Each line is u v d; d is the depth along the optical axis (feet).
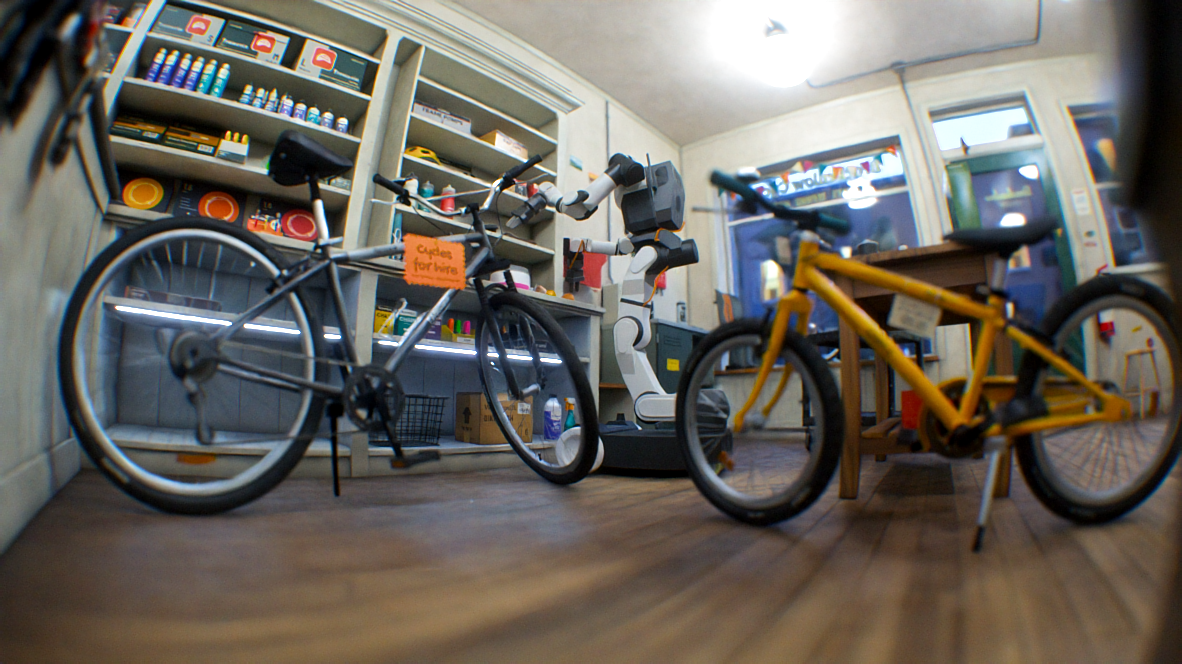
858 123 11.000
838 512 3.426
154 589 1.331
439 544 2.888
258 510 3.026
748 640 1.548
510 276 5.454
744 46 9.889
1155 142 0.225
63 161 1.348
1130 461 2.288
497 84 8.619
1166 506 1.052
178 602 1.312
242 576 1.793
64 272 2.140
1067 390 1.891
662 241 6.753
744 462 7.059
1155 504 1.187
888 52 8.845
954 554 1.953
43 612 0.695
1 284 1.081
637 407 6.497
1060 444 4.354
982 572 1.595
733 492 3.592
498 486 5.181
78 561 1.208
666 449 5.801
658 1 8.697
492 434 6.812
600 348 11.327
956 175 3.374
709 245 14.284
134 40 3.532
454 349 6.364
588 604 2.032
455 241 4.951
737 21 9.029
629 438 6.030
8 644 0.396
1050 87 6.574
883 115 10.442
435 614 1.819
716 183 2.697
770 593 2.003
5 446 1.125
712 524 3.476
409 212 6.948
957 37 7.389
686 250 6.593
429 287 6.635
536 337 9.484
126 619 1.000
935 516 2.777
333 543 2.613
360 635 1.509
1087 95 5.681
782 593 1.980
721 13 8.843
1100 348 5.929
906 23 7.629
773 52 8.562
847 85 10.635
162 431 4.229
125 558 1.486
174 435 4.112
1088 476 2.459
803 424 8.052
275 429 5.892
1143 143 0.273
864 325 2.780
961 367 8.736
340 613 1.669
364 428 3.617
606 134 12.402
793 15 8.465
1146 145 0.263
